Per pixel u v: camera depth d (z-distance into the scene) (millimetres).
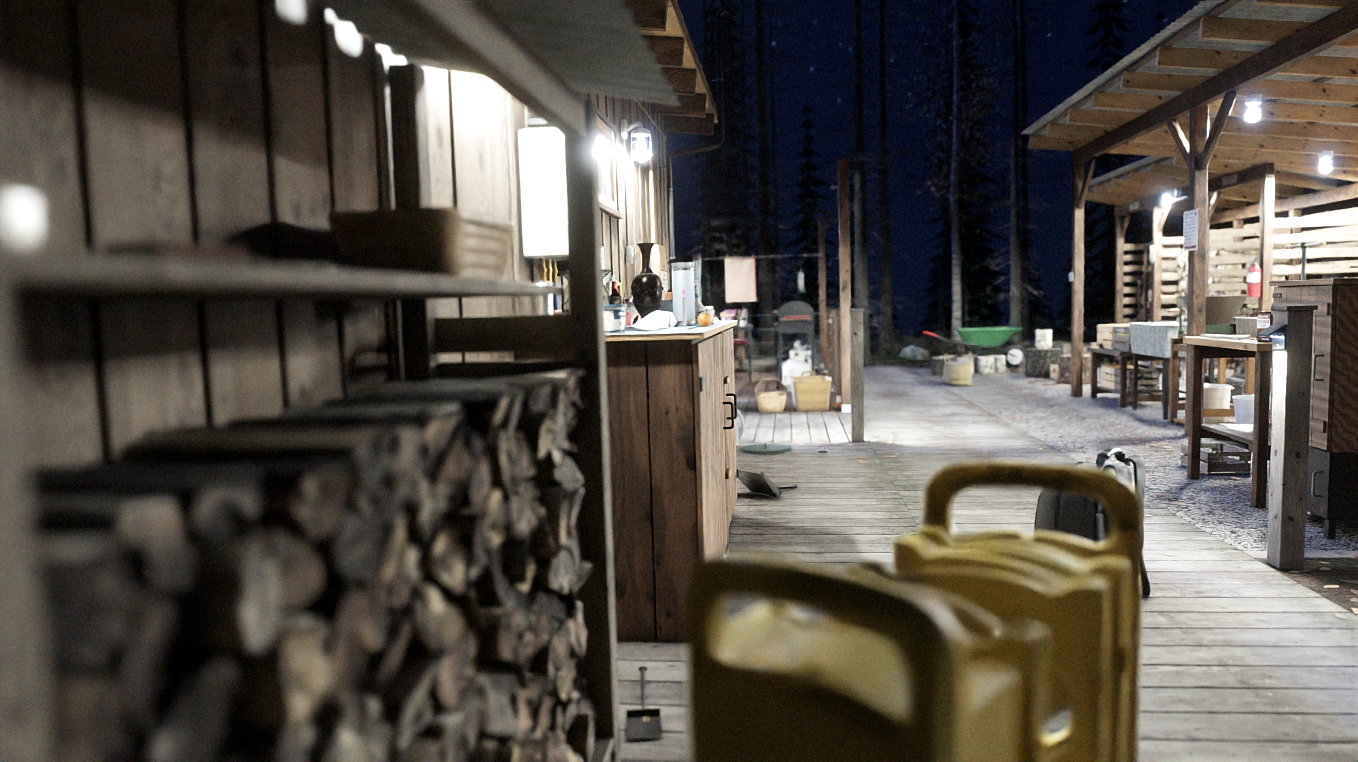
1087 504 2714
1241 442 5725
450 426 1129
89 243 1032
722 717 810
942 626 666
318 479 808
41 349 964
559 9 1311
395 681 1035
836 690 733
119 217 1084
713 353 3039
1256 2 4296
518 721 1344
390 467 939
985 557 1082
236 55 1324
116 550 551
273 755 744
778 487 4661
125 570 559
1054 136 7871
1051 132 7863
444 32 1067
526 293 1550
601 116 3930
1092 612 967
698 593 818
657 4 3661
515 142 2710
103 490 701
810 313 10078
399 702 1003
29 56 951
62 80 996
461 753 1144
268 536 789
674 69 4834
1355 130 6988
